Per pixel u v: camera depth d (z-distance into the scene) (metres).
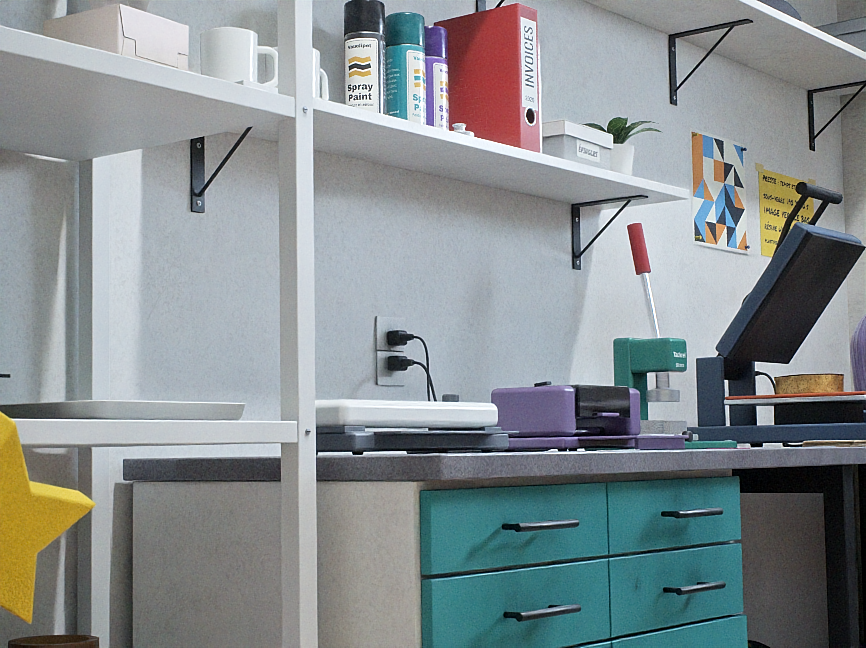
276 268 2.362
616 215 2.965
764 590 3.558
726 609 2.309
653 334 2.771
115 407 1.631
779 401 3.038
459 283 2.722
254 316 2.319
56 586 2.005
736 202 3.567
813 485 2.705
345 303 2.482
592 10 3.128
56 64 1.545
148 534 2.058
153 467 2.044
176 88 1.665
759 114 3.692
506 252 2.840
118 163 2.130
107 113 1.769
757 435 3.042
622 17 3.219
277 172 2.377
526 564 1.947
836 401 2.993
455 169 2.630
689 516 2.167
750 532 3.522
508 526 1.872
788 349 3.264
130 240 2.139
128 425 1.584
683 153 3.387
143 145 1.954
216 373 2.250
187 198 2.227
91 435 1.546
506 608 1.876
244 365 2.296
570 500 2.000
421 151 2.468
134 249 2.143
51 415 1.656
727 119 3.560
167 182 2.199
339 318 2.468
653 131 3.290
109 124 1.827
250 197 2.328
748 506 3.522
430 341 2.647
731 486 2.345
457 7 2.768
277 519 1.911
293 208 1.805
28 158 2.012
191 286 2.223
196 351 2.222
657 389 2.690
